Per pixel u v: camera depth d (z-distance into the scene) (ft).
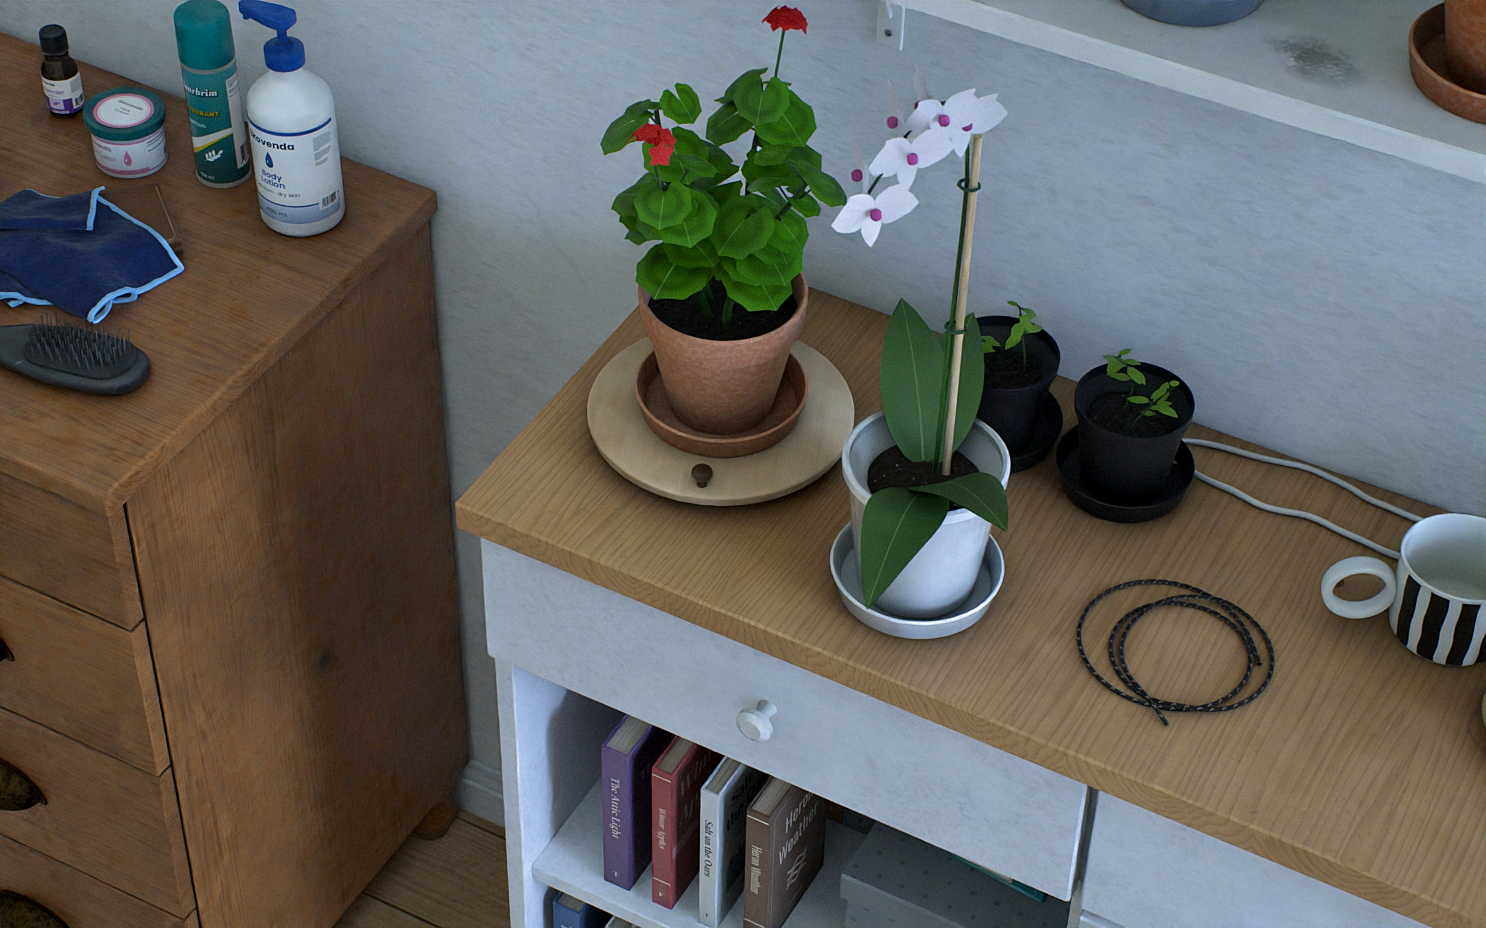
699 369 6.659
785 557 6.679
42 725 7.868
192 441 7.259
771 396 6.843
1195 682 6.401
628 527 6.744
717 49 7.133
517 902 8.031
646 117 6.480
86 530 7.126
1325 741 6.275
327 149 7.564
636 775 7.605
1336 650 6.490
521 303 8.108
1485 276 6.403
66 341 7.232
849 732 6.697
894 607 6.484
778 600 6.568
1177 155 6.619
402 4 7.601
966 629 6.511
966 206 5.877
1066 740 6.256
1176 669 6.431
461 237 8.062
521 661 7.189
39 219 7.542
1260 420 6.990
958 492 6.023
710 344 6.564
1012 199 6.950
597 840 8.024
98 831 8.077
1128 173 6.723
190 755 7.831
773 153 6.332
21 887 8.531
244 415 7.449
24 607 7.511
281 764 8.349
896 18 6.769
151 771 7.717
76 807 8.054
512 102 7.620
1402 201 6.389
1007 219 6.998
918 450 6.421
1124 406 6.785
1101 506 6.754
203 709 7.806
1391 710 6.352
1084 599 6.596
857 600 6.472
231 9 7.956
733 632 6.566
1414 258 6.468
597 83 7.417
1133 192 6.750
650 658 6.910
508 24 7.448
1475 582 6.601
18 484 7.150
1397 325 6.607
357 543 8.292
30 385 7.223
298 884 8.741
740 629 6.547
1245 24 5.776
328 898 8.976
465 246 8.077
